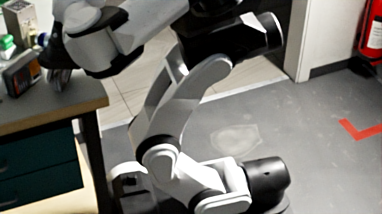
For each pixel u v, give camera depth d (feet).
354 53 9.586
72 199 6.456
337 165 7.933
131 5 3.331
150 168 5.399
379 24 8.572
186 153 8.136
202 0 3.647
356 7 8.846
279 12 11.186
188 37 4.552
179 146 5.462
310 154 8.111
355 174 7.791
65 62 4.423
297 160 8.020
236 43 4.798
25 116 4.458
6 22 5.158
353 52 9.557
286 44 10.299
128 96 9.126
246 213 6.594
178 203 6.717
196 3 3.556
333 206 7.348
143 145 5.323
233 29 4.686
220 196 6.101
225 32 4.685
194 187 6.029
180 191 6.009
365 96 9.143
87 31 3.228
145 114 5.371
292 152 8.145
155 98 5.431
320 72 9.505
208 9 3.670
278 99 9.073
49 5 5.827
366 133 8.447
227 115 8.771
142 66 9.753
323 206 7.353
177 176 5.619
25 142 4.736
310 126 8.576
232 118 8.718
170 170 5.483
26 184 5.063
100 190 5.543
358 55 9.208
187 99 5.011
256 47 4.888
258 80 9.455
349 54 9.545
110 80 9.451
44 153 4.911
